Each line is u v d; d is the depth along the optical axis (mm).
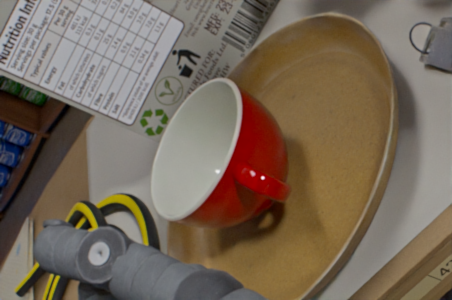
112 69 481
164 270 161
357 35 432
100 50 468
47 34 434
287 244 430
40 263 169
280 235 437
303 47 482
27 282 732
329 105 447
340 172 418
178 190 450
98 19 456
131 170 650
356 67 442
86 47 459
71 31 446
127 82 494
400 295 381
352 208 400
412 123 398
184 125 453
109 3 457
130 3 468
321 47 472
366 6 468
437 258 367
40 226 814
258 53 498
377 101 417
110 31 467
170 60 512
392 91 374
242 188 396
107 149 718
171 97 526
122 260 161
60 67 451
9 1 403
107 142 725
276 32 481
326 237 407
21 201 3816
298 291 409
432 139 383
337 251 397
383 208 392
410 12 433
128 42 481
